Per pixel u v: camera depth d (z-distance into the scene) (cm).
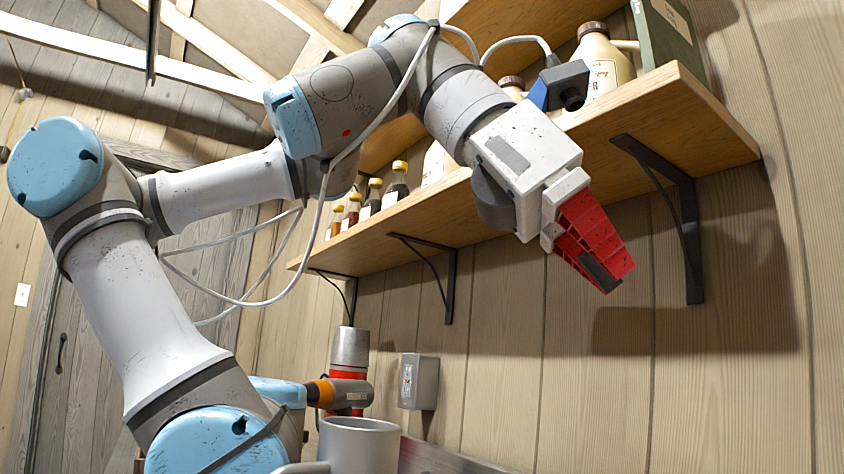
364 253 104.0
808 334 35.4
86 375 196.2
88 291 25.2
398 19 34.6
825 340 33.8
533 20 71.0
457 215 72.5
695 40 48.2
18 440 163.0
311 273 136.1
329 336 146.9
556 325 65.6
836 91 35.8
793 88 39.8
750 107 44.4
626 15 63.7
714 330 44.5
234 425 23.9
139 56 175.9
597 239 25.1
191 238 239.4
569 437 58.5
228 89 197.5
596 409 55.9
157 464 21.7
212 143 244.4
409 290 106.6
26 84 188.6
